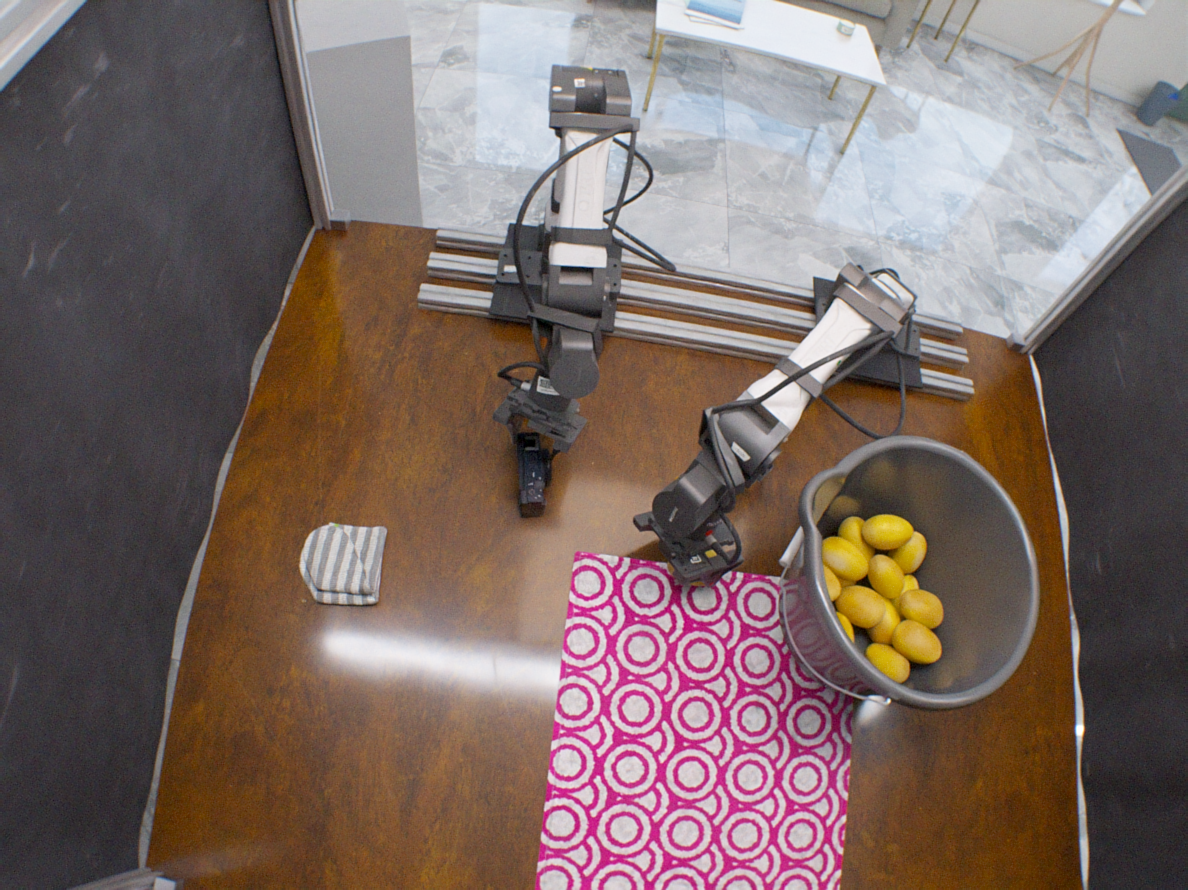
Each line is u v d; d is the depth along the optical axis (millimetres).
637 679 946
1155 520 896
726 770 905
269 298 1070
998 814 908
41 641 561
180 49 628
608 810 866
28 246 482
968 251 2643
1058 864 877
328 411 1059
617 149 2590
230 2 700
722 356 1190
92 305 601
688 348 1187
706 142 2676
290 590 938
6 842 516
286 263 1128
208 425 931
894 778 923
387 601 952
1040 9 3276
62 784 586
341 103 1610
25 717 531
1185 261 872
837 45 2470
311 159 1051
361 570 941
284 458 1018
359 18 1511
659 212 2470
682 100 2781
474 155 2490
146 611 798
